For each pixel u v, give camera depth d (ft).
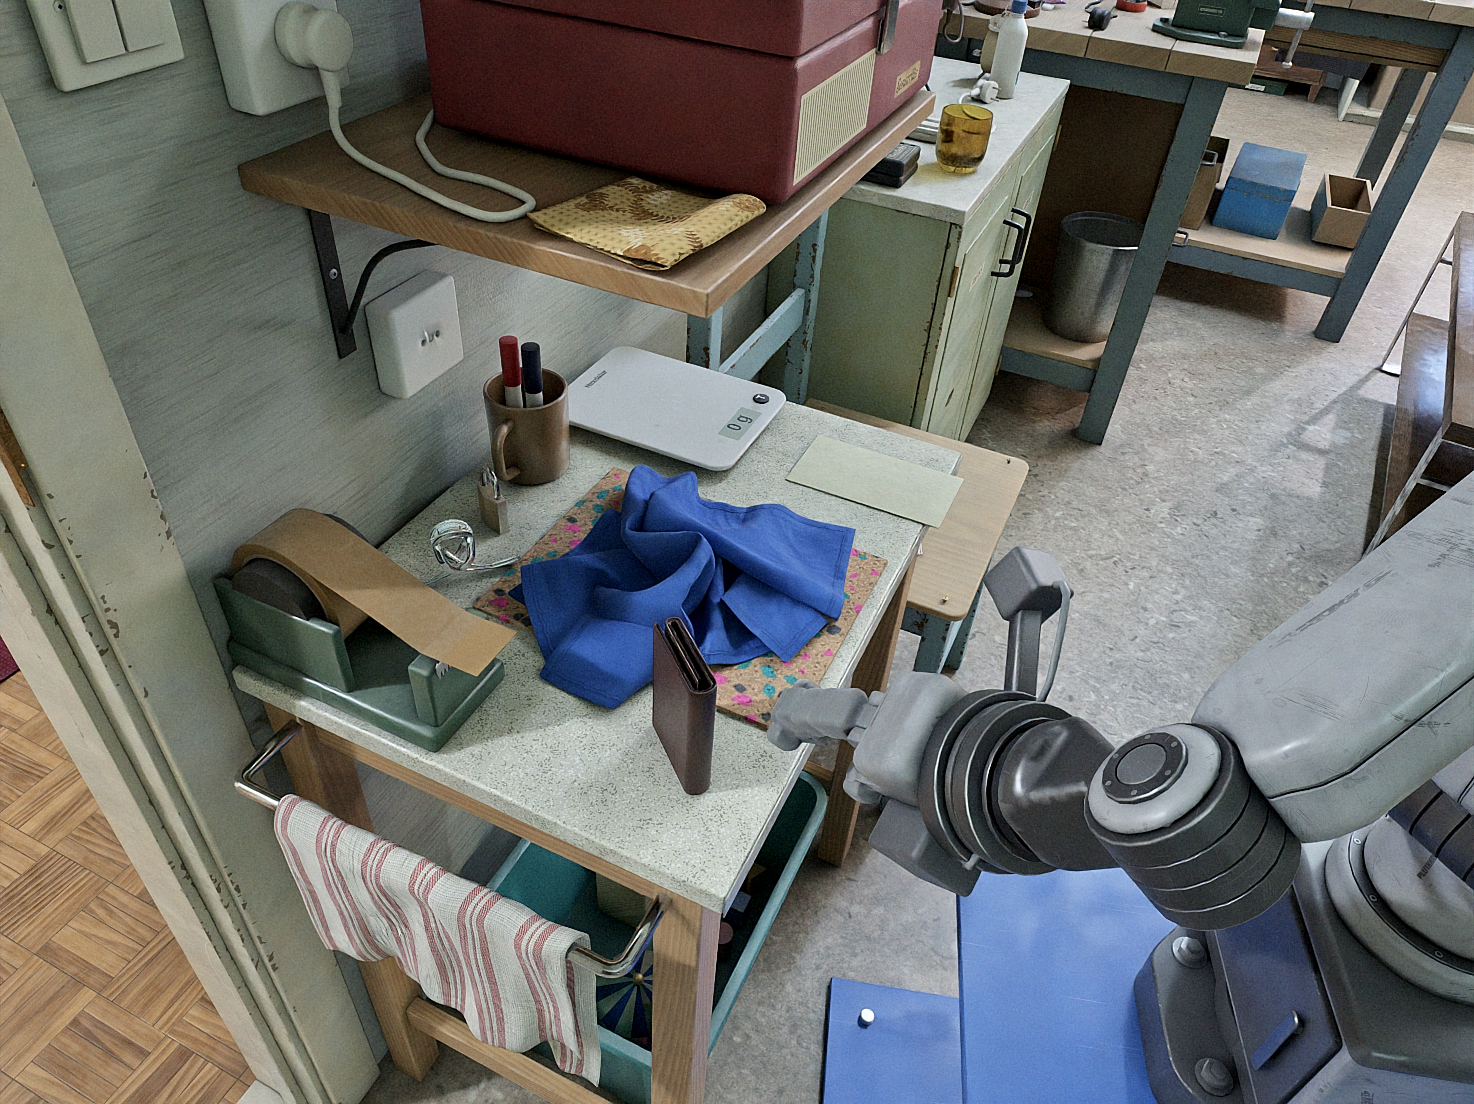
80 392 1.997
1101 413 7.932
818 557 3.051
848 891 4.930
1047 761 1.146
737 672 2.681
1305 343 9.662
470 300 3.120
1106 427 7.981
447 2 2.185
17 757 5.244
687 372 3.756
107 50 1.830
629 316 4.123
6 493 2.009
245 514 2.552
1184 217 9.923
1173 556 7.066
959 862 1.282
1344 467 8.055
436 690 2.341
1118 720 5.875
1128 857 0.978
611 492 3.246
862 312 5.310
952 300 5.199
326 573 2.347
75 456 2.031
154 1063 4.147
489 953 2.373
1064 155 8.055
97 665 2.318
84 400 2.011
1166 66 6.368
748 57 1.974
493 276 3.189
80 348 1.968
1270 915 2.243
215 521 2.470
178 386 2.249
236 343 2.357
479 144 2.377
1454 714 0.912
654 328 4.372
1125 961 2.718
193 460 2.351
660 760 2.463
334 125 2.212
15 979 4.375
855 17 2.157
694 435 3.441
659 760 2.463
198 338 2.256
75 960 4.453
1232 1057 2.388
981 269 5.663
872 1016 4.389
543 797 2.362
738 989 3.792
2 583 2.188
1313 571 7.028
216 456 2.409
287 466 2.632
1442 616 0.921
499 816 2.577
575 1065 2.738
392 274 2.764
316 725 2.732
